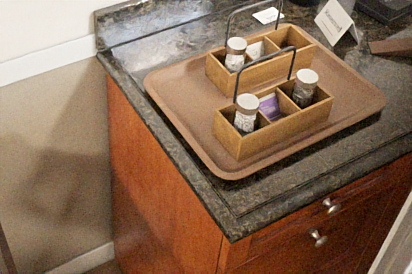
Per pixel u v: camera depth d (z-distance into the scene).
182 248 1.174
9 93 1.197
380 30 1.268
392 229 0.643
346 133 1.028
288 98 1.015
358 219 1.219
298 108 0.996
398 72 1.157
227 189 0.935
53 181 1.444
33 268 1.636
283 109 1.038
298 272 1.235
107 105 1.371
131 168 1.338
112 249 1.775
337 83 1.128
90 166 1.481
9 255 1.216
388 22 1.272
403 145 1.014
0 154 1.293
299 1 1.338
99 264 1.791
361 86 1.108
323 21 1.271
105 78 1.312
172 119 1.034
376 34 1.257
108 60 1.209
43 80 1.222
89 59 1.251
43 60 1.179
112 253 1.790
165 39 1.252
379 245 1.412
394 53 1.193
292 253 1.147
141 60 1.197
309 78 0.994
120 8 1.178
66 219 1.571
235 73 1.064
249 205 0.910
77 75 1.263
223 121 0.971
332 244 1.234
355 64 1.178
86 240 1.684
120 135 1.340
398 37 1.248
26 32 1.124
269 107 1.039
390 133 1.027
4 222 1.446
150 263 1.435
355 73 1.127
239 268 1.038
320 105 1.000
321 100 1.039
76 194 1.524
